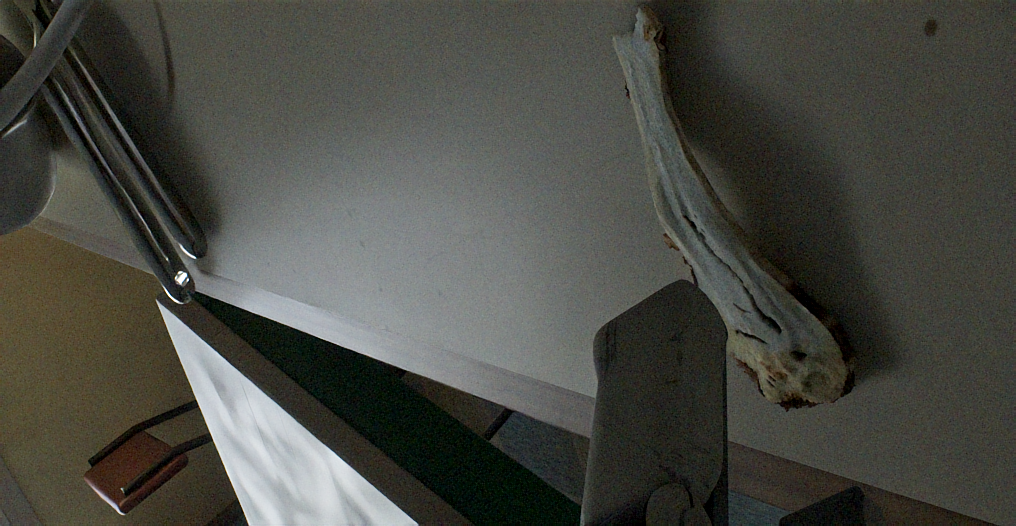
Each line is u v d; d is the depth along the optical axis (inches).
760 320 6.31
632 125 6.65
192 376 23.25
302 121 10.43
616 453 4.26
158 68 12.98
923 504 6.29
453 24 7.60
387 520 17.18
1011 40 4.42
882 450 6.34
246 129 11.69
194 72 12.08
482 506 16.18
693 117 6.19
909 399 5.96
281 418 19.11
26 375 92.63
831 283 5.99
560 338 8.66
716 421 4.41
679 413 4.25
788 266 6.19
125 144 14.19
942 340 5.56
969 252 5.14
